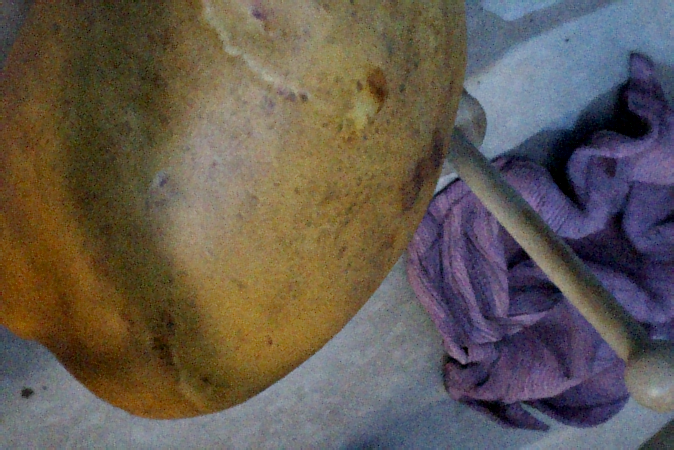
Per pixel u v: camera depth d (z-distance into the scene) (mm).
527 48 337
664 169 351
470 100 304
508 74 339
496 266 352
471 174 293
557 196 340
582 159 344
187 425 357
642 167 351
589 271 267
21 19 278
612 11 342
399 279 361
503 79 339
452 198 348
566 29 339
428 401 392
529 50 338
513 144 352
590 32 343
